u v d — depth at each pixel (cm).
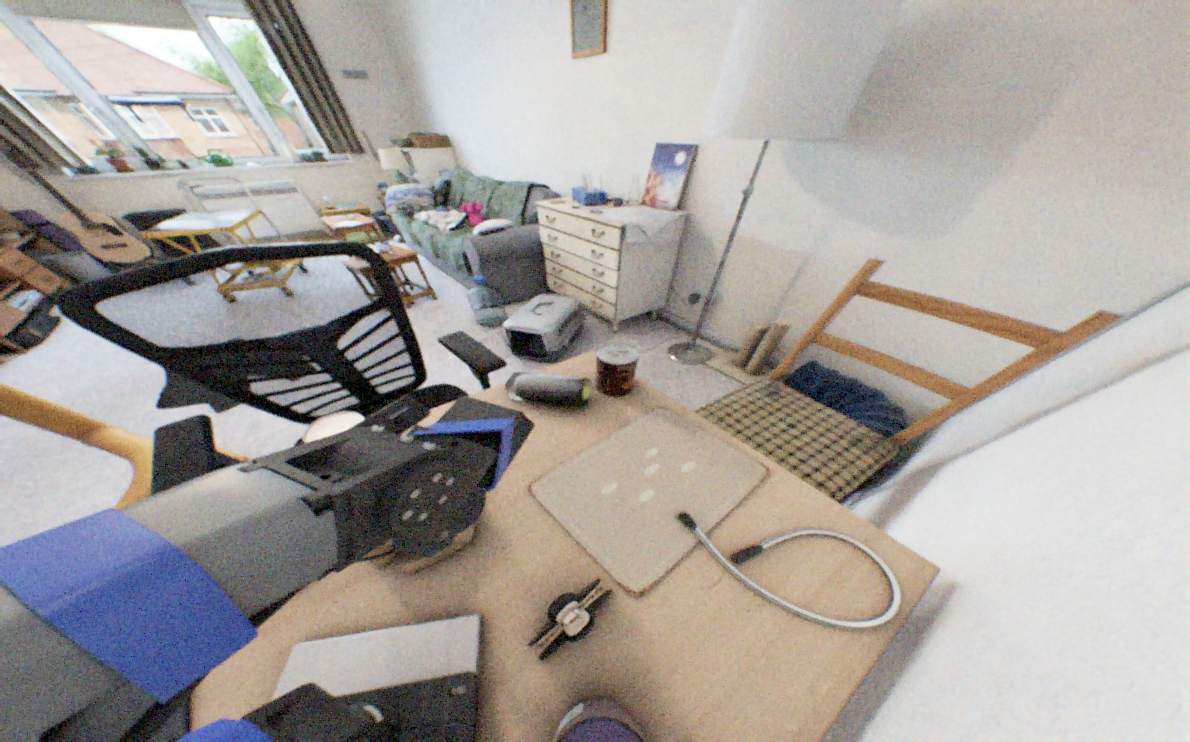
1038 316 96.5
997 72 80.2
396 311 85.6
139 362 187.5
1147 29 65.4
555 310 176.8
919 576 38.2
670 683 31.1
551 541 41.7
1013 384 106.3
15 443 140.7
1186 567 23.4
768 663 32.2
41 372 180.9
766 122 88.7
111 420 151.1
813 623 34.7
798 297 146.6
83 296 55.3
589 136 186.4
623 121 164.9
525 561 39.9
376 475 14.2
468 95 254.3
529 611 35.8
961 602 35.3
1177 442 34.7
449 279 280.7
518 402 62.2
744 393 98.4
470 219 247.2
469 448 21.7
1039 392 80.9
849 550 40.5
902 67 90.6
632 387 63.9
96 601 8.2
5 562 8.6
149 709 9.7
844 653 32.8
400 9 260.6
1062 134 78.2
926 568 38.8
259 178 323.2
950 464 78.0
